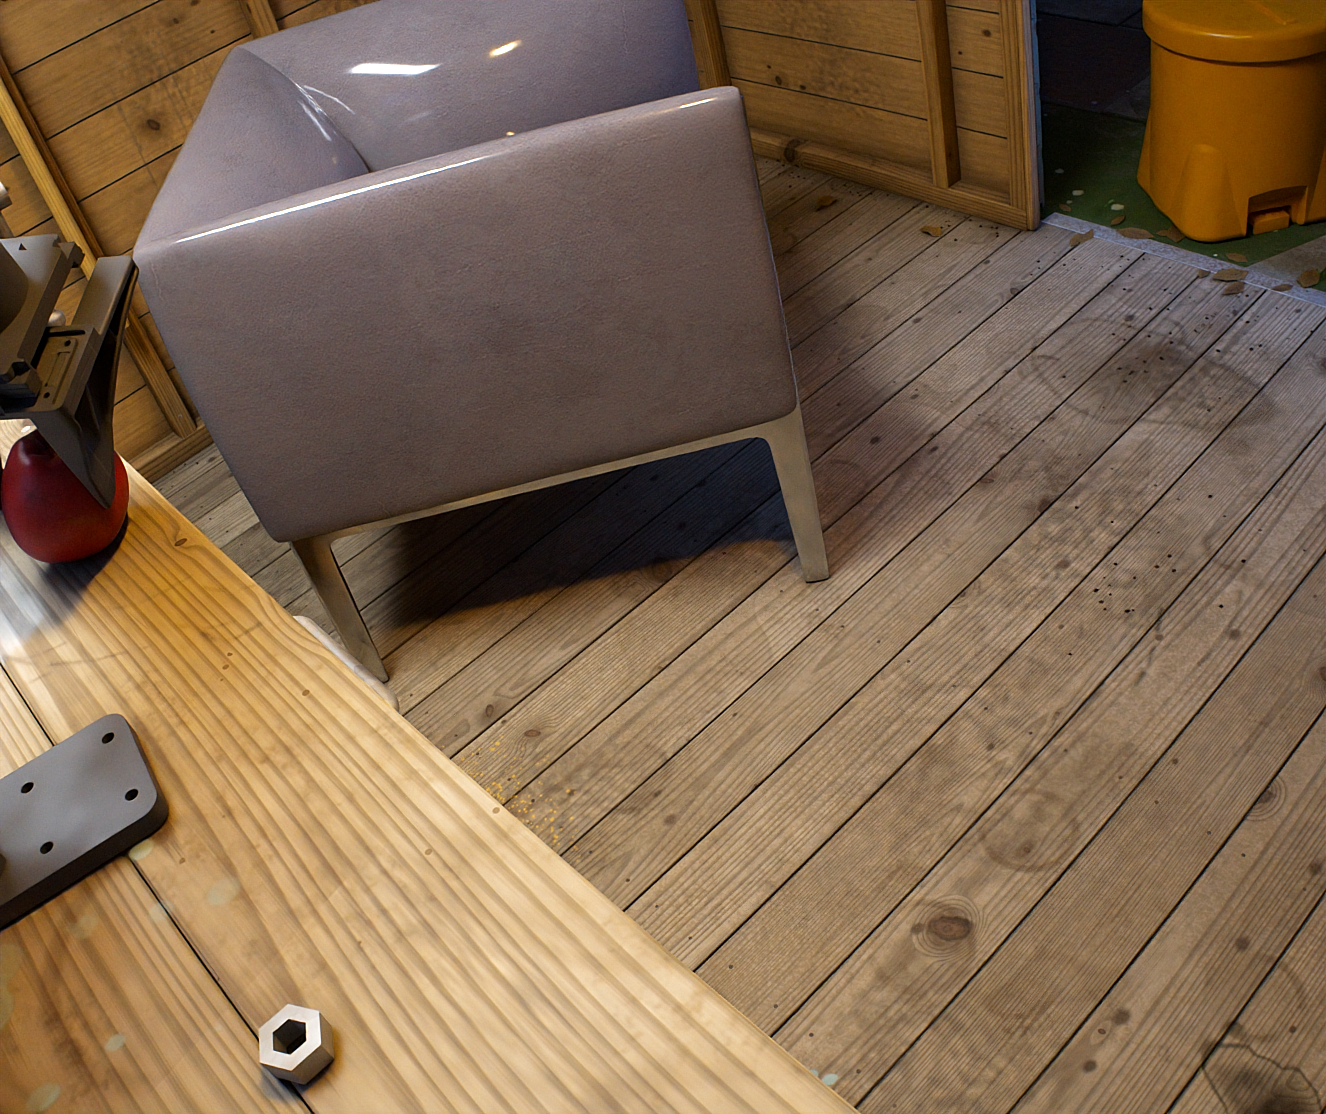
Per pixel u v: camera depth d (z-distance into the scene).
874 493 1.865
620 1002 0.397
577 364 1.455
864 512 1.839
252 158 1.517
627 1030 0.389
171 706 0.545
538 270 1.369
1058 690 1.529
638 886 1.455
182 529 0.642
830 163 2.594
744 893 1.418
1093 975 1.252
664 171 1.314
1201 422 1.824
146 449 2.323
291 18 2.175
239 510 2.186
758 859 1.447
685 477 1.986
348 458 1.503
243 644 0.565
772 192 2.618
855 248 2.385
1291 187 2.071
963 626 1.638
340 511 1.556
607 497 1.991
